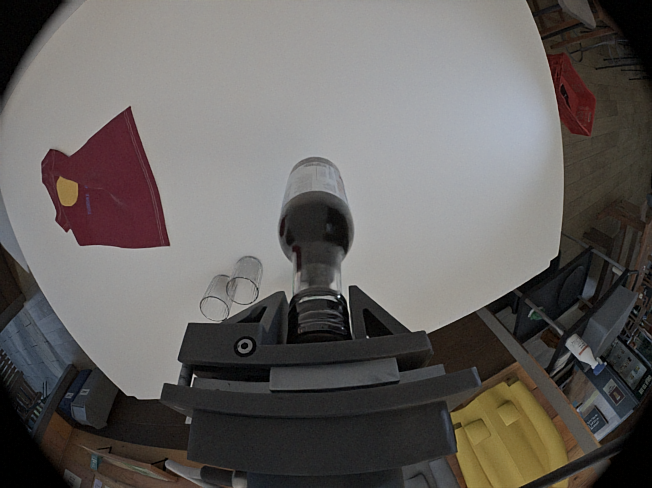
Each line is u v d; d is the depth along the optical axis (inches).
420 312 26.49
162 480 32.80
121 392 64.93
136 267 20.20
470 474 23.21
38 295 48.53
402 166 19.94
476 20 14.75
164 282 21.23
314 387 2.63
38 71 8.83
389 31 15.25
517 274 26.97
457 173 20.72
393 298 25.11
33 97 9.99
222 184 18.66
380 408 2.29
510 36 15.33
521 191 22.32
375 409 2.29
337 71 16.38
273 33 14.49
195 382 2.83
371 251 22.64
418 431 2.12
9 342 54.52
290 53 15.37
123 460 29.80
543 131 19.80
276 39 14.74
